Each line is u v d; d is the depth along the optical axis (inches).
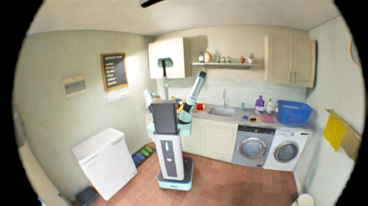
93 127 59.50
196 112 80.34
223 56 80.01
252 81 76.08
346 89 21.16
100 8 31.18
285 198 42.13
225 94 84.71
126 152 62.74
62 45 35.85
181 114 55.18
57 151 37.06
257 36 65.34
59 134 39.34
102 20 42.33
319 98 43.09
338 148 21.39
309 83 48.52
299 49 46.48
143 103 98.87
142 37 86.84
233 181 63.60
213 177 68.74
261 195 49.58
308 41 41.76
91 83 56.48
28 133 22.47
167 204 51.40
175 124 47.55
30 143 22.80
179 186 57.03
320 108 41.60
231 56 77.59
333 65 28.83
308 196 27.72
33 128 25.49
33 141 24.64
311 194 29.47
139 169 75.87
